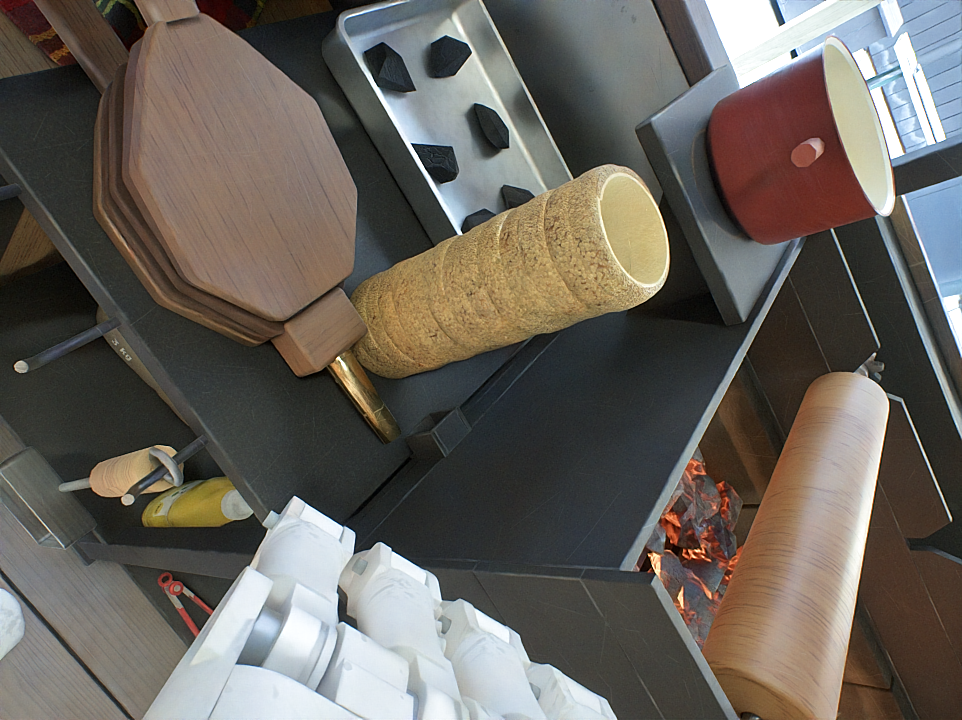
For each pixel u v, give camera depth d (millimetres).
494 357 522
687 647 219
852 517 347
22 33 491
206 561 519
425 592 117
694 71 534
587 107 612
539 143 586
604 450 309
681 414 301
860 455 382
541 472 323
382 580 114
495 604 280
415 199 480
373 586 114
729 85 409
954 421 499
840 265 437
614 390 366
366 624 103
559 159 583
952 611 529
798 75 324
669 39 543
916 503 497
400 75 487
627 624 231
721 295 354
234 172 321
